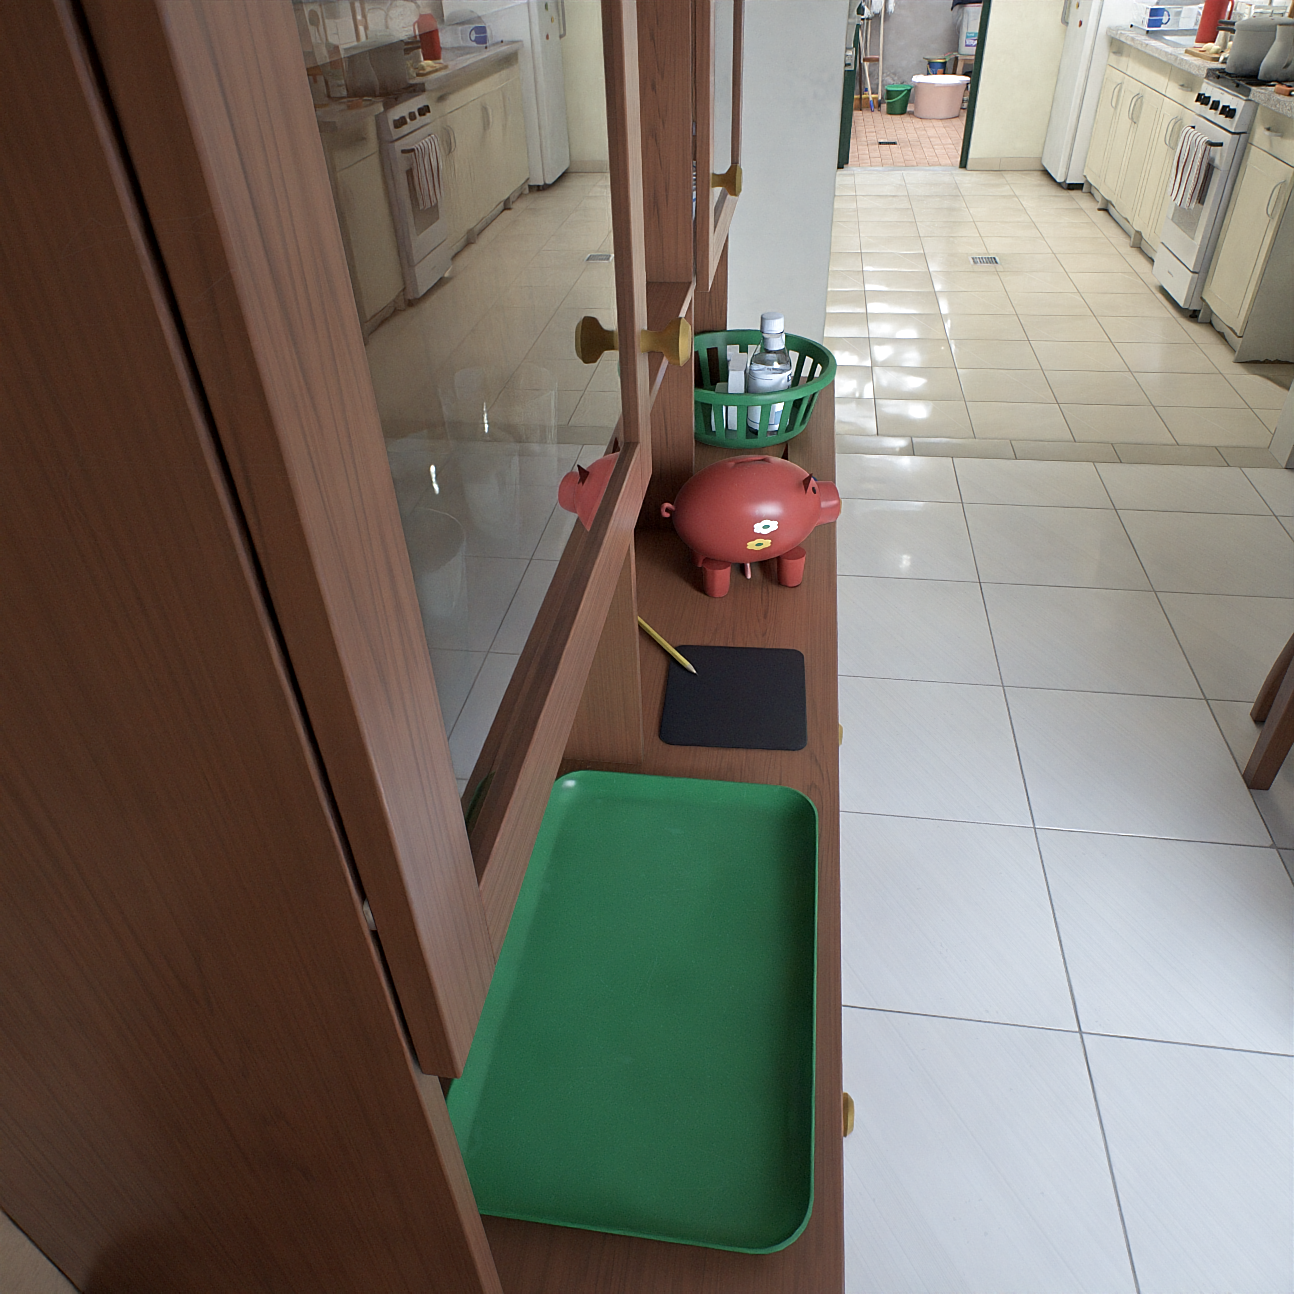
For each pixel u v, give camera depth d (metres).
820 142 2.794
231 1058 0.368
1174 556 2.755
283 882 0.296
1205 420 3.459
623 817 0.859
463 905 0.345
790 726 0.948
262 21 0.187
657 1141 0.630
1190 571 2.691
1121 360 3.933
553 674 0.468
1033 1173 1.432
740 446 1.439
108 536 0.225
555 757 0.475
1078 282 4.751
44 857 0.307
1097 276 4.817
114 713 0.261
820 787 0.885
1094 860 1.894
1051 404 3.613
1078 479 3.139
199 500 0.215
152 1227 0.487
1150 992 1.662
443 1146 0.394
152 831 0.290
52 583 0.236
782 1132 0.632
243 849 0.289
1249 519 2.904
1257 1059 1.560
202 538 0.221
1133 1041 1.592
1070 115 5.993
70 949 0.338
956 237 5.465
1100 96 5.870
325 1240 0.464
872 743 2.180
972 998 1.664
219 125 0.176
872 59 5.296
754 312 3.111
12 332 0.197
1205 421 3.453
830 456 1.420
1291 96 3.528
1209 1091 1.521
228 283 0.185
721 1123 0.638
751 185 2.889
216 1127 0.407
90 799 0.285
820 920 0.769
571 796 0.876
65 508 0.222
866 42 8.971
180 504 0.216
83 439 0.210
